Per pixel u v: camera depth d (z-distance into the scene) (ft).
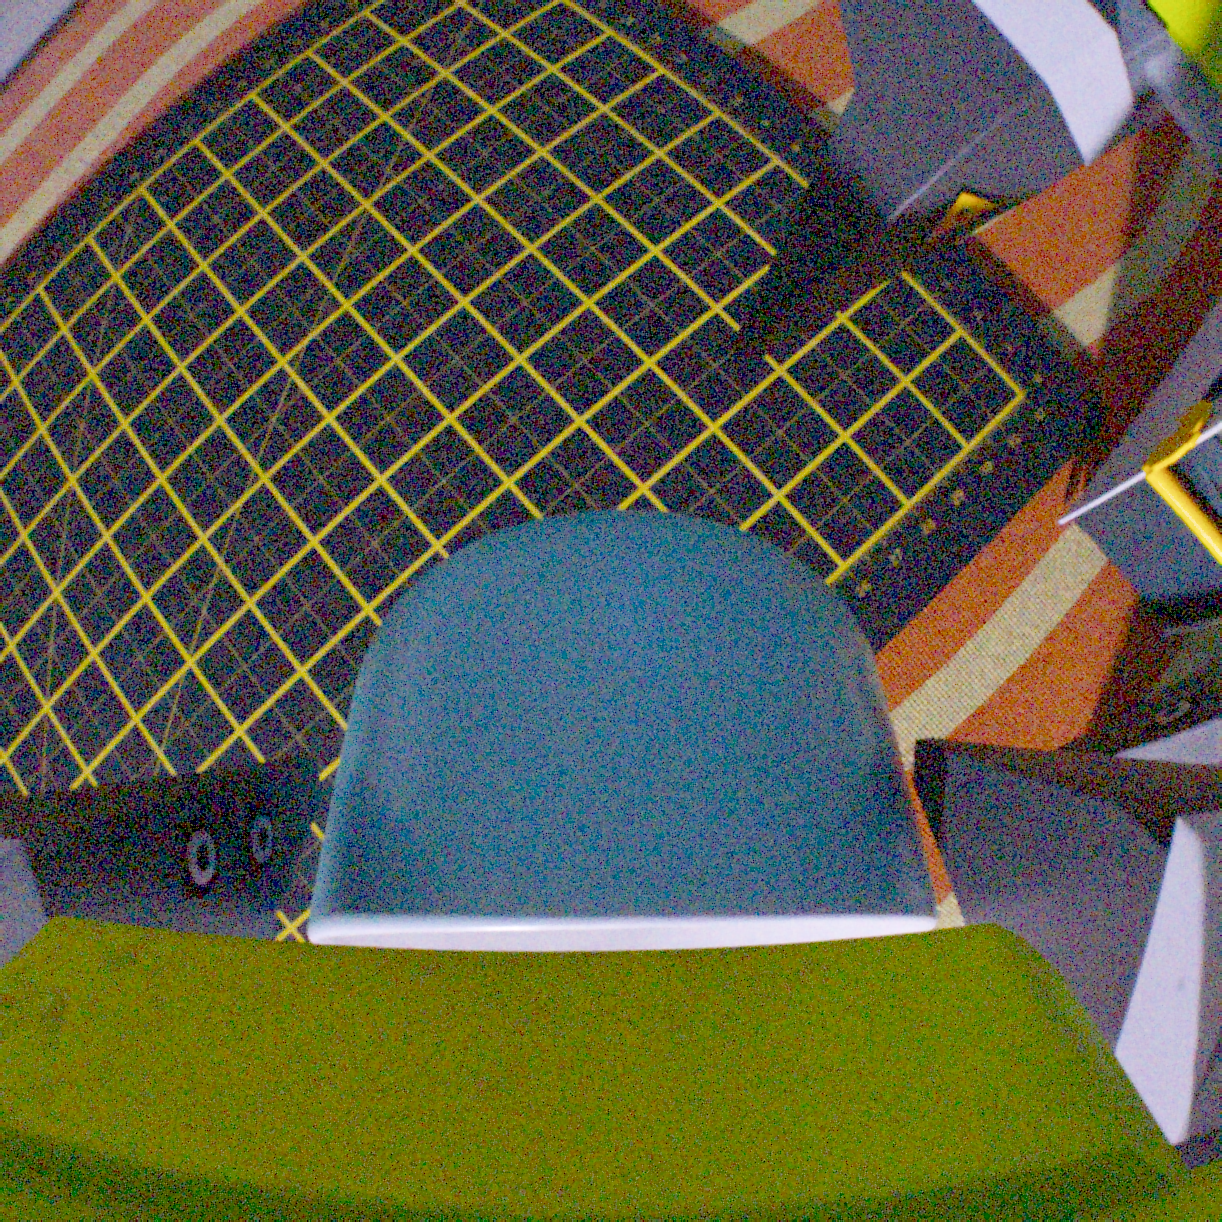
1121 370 0.775
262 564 0.791
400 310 0.811
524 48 0.840
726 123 0.816
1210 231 0.786
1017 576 0.760
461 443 0.792
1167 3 0.243
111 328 0.831
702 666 0.327
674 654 0.327
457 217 0.819
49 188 0.872
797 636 0.352
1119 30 0.257
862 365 0.781
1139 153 0.801
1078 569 0.757
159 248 0.838
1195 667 0.738
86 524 0.807
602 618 0.334
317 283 0.820
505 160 0.824
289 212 0.832
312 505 0.794
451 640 0.350
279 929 0.754
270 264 0.826
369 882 0.315
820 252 0.366
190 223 0.839
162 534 0.801
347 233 0.824
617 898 0.278
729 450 0.778
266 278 0.824
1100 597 0.752
